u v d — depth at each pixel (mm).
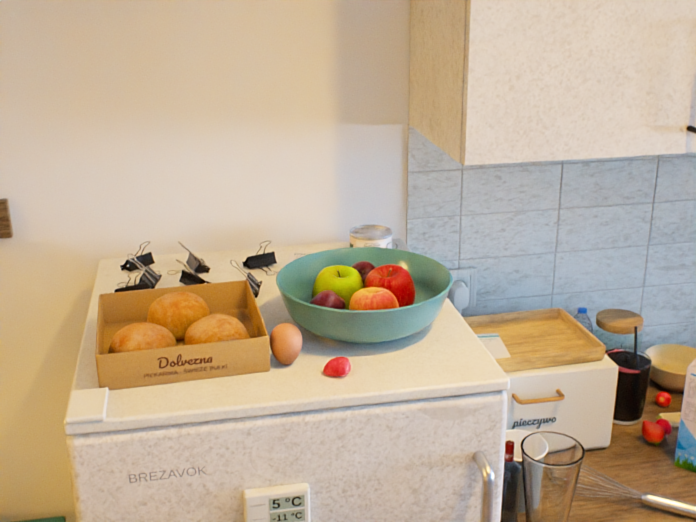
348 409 1081
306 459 1088
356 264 1298
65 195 1536
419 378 1108
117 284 1413
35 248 1557
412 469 1123
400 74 1575
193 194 1578
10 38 1432
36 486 1717
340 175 1618
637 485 1475
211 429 1050
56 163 1514
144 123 1519
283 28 1509
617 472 1511
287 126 1568
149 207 1571
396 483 1126
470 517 1167
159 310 1201
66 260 1575
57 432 1686
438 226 1683
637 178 1728
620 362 1638
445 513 1157
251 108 1545
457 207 1676
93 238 1571
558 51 1271
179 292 1234
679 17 1288
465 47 1259
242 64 1517
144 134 1526
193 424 1049
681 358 1842
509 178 1676
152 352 1080
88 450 1028
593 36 1273
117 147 1524
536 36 1257
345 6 1516
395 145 1618
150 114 1516
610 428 1558
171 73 1499
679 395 1761
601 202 1731
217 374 1112
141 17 1459
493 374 1116
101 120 1504
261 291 1385
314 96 1559
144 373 1087
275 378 1111
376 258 1347
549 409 1519
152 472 1053
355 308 1174
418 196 1654
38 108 1478
